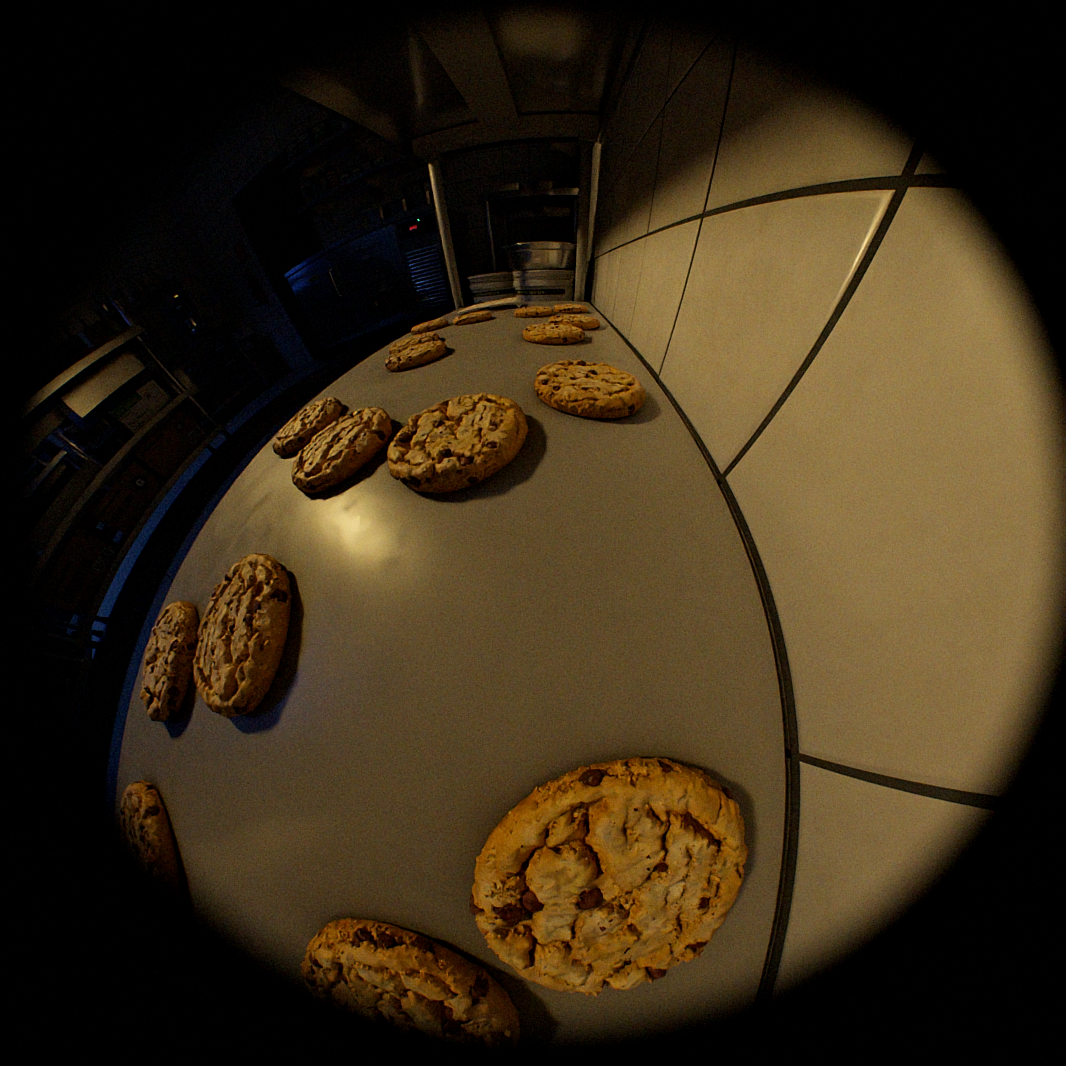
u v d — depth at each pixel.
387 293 1.043
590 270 0.707
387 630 0.082
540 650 0.079
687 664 0.073
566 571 0.097
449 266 0.543
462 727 0.063
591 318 0.345
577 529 0.108
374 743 0.055
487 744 0.060
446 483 0.115
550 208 0.857
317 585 0.091
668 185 0.103
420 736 0.059
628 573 0.095
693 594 0.088
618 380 0.166
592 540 0.105
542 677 0.074
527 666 0.076
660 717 0.063
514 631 0.083
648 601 0.088
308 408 0.193
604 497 0.119
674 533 0.106
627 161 0.151
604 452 0.139
